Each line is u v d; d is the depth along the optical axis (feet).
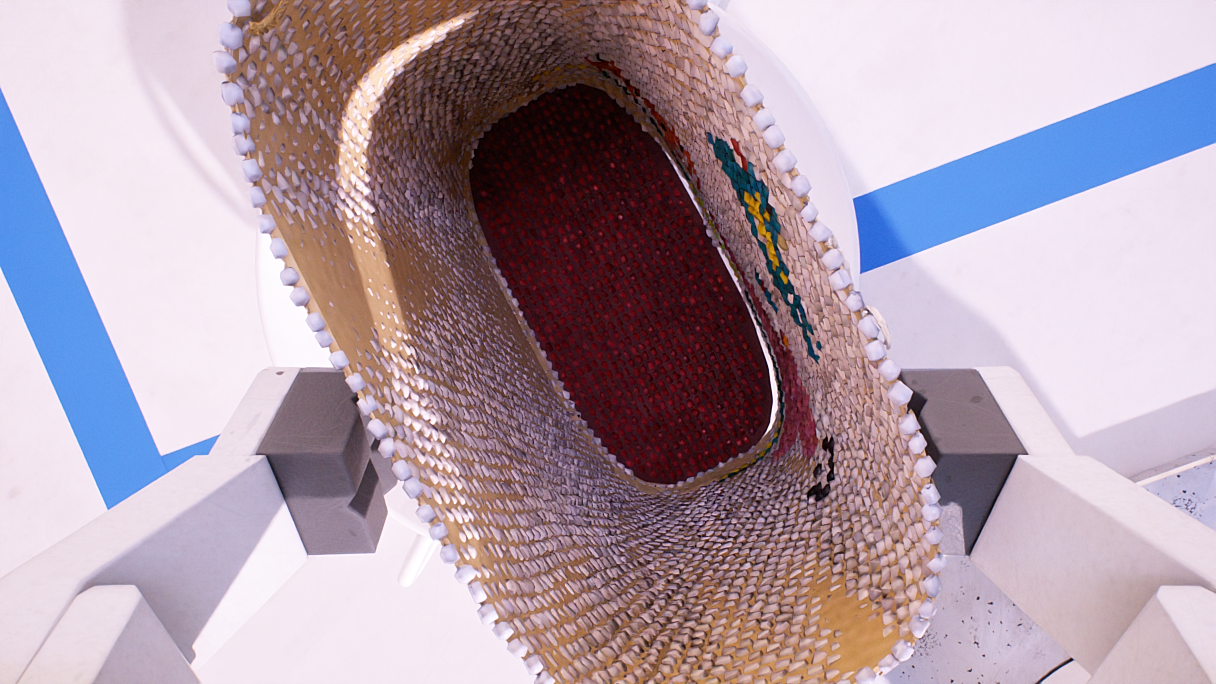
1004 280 1.191
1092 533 0.243
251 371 1.210
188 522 0.239
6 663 0.194
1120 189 1.178
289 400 0.282
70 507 1.231
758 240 0.366
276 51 0.265
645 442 0.587
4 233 1.192
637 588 0.396
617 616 0.356
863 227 1.184
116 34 1.166
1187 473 1.178
